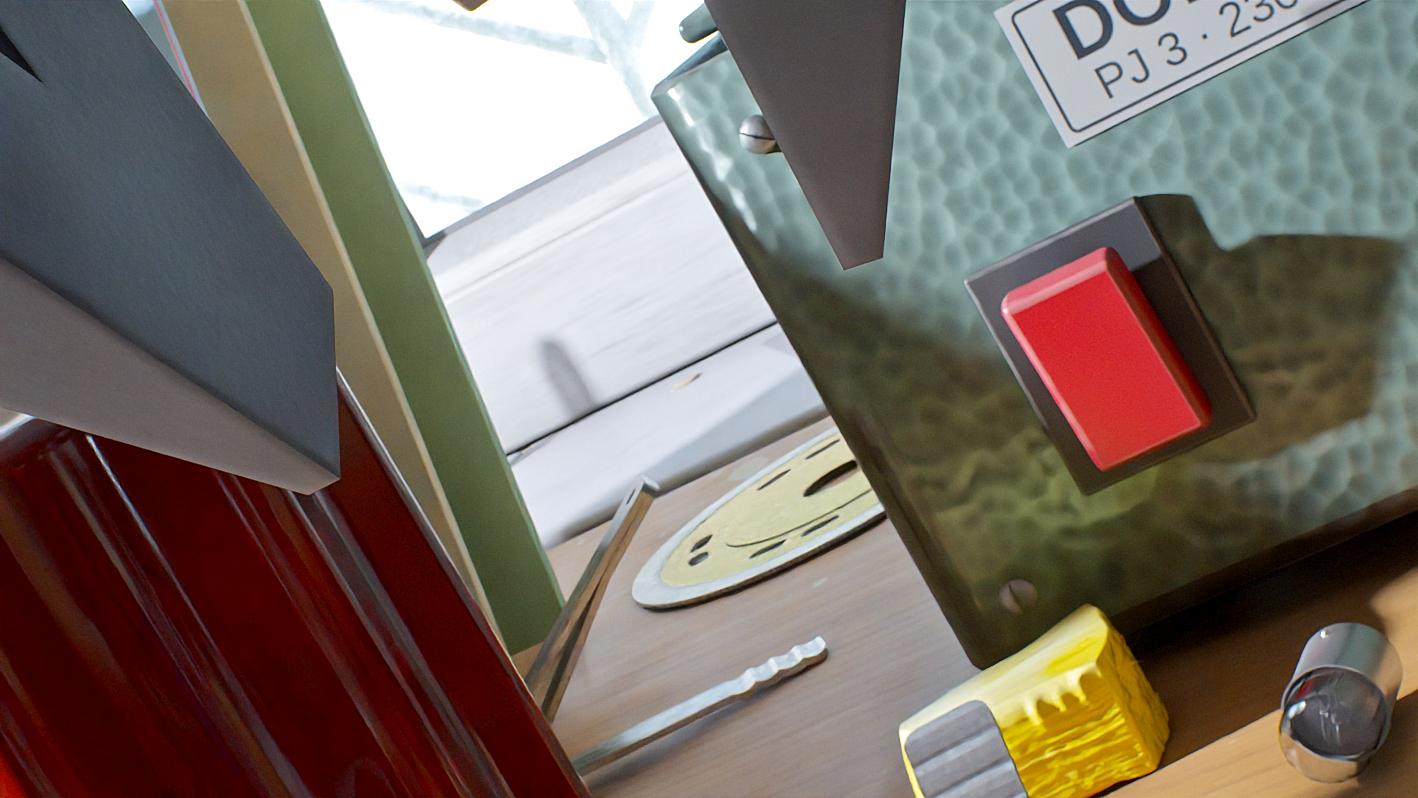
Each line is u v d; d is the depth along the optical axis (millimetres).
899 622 697
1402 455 548
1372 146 532
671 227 1145
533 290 1167
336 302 780
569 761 401
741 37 105
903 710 636
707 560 841
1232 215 542
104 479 372
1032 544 571
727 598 801
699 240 1144
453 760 380
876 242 116
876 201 114
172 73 125
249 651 375
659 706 739
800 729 662
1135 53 538
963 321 561
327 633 372
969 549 574
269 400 120
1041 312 544
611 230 1152
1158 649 588
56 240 111
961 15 544
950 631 670
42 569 369
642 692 759
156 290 116
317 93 824
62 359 112
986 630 579
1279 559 561
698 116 562
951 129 551
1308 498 555
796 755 647
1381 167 533
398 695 376
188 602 374
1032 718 530
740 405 1034
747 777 651
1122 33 537
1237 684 549
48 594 369
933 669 651
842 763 626
